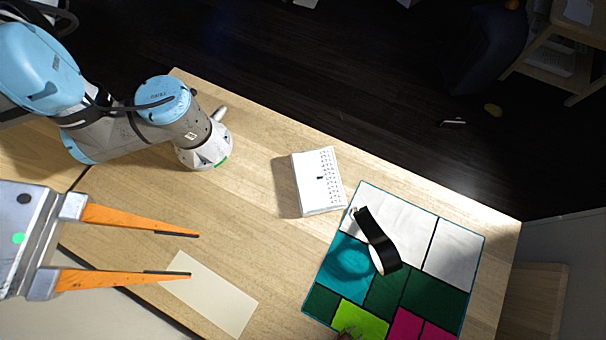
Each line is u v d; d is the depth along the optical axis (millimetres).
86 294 454
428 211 563
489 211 563
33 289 145
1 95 164
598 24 1134
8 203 143
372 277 519
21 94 167
